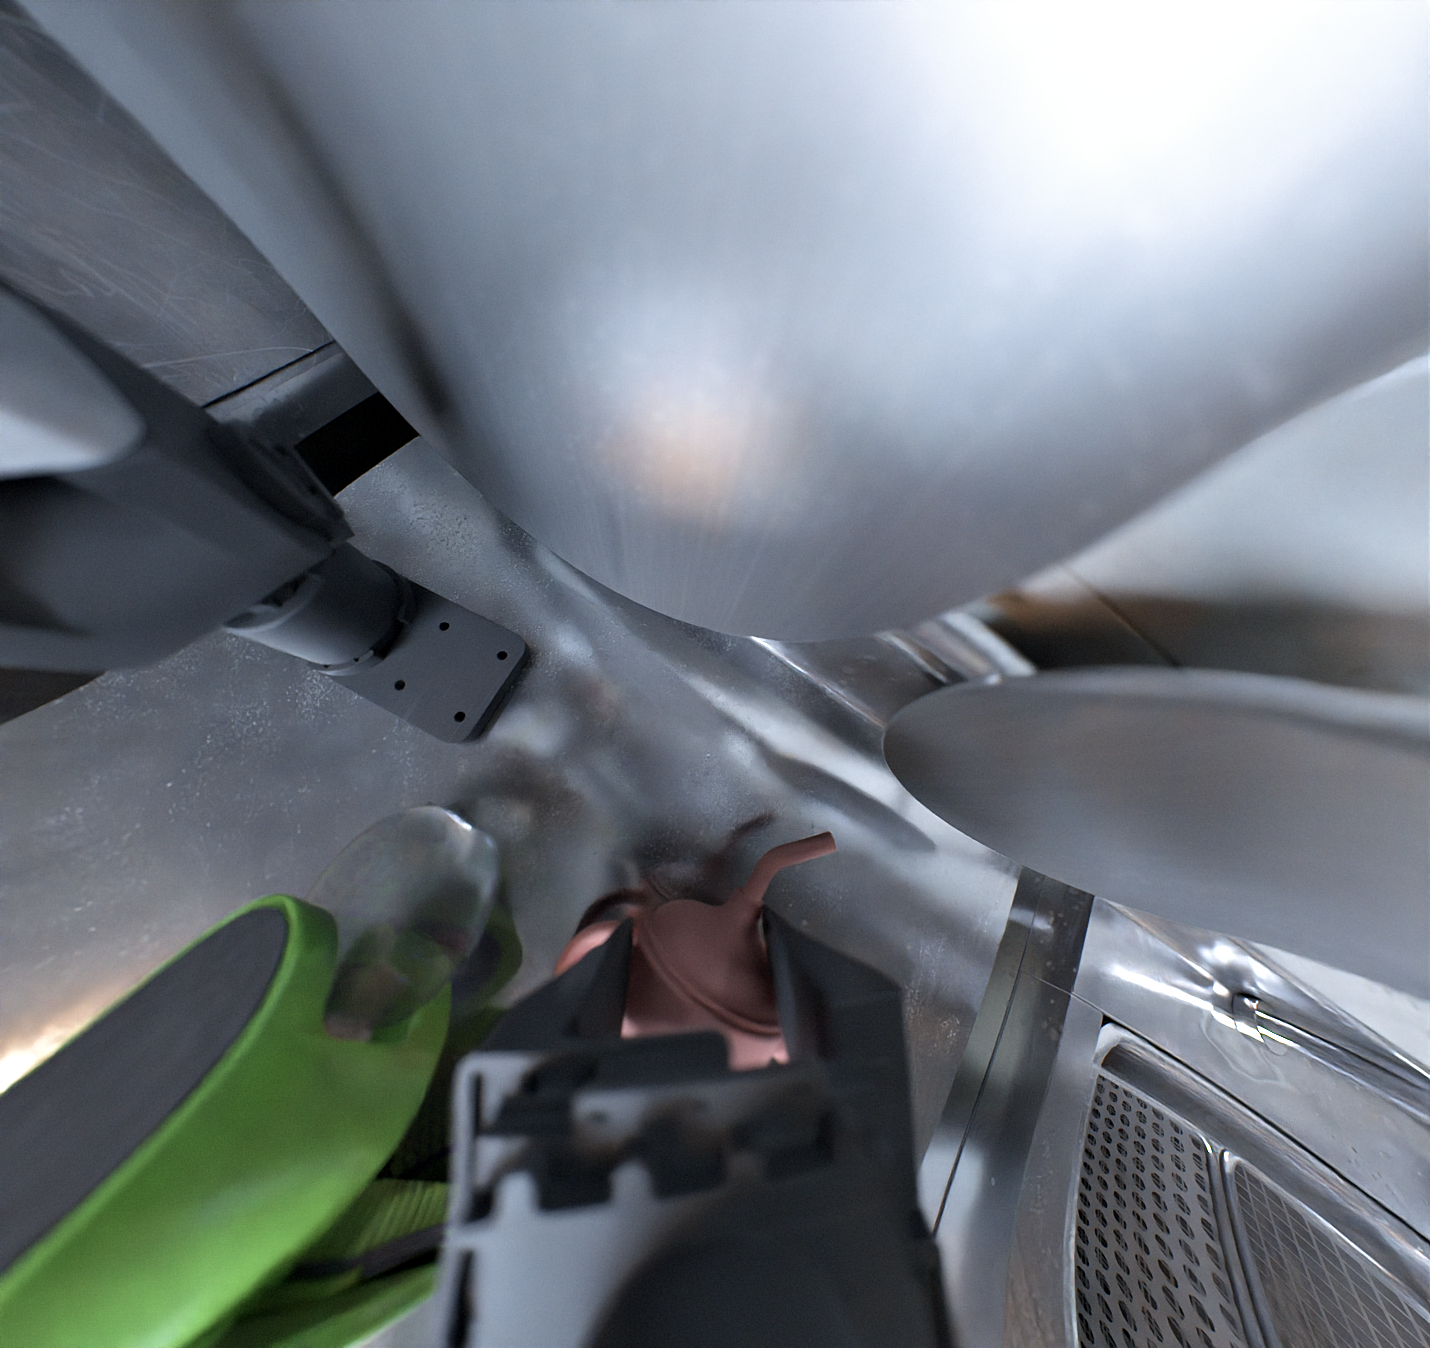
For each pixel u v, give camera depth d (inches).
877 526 3.16
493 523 9.07
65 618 2.74
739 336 2.47
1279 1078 8.31
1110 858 5.35
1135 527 4.22
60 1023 4.65
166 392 3.17
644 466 4.16
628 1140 2.17
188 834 5.56
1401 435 2.48
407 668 7.19
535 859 7.04
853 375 2.30
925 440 2.39
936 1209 7.01
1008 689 3.73
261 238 4.21
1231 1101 7.83
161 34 2.77
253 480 3.46
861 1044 3.12
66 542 2.58
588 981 3.76
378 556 8.12
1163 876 4.86
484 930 6.43
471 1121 2.39
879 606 3.93
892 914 8.27
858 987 3.46
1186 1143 8.19
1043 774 4.65
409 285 3.57
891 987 3.40
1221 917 4.78
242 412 6.95
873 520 3.13
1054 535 2.38
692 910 6.01
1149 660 5.47
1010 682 3.73
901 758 6.77
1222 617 4.30
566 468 5.06
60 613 2.71
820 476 3.07
